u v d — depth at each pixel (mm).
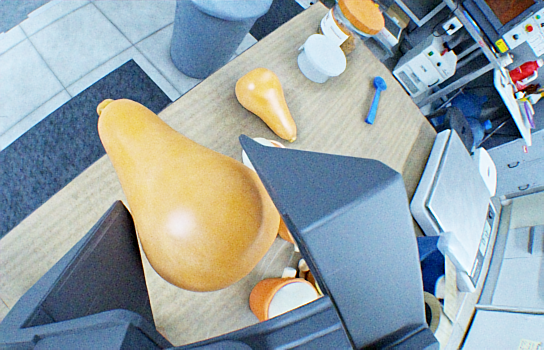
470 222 378
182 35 1179
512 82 1203
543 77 1066
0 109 1177
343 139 429
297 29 496
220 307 303
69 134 1214
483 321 1156
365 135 444
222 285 100
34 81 1265
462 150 437
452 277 277
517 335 832
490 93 1532
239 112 403
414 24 1814
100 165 335
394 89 509
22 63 1283
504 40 998
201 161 117
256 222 100
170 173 113
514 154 1291
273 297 256
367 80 495
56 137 1195
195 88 401
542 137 1040
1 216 1016
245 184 109
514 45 954
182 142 129
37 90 1253
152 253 104
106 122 140
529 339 739
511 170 1357
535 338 708
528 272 1067
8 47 1295
